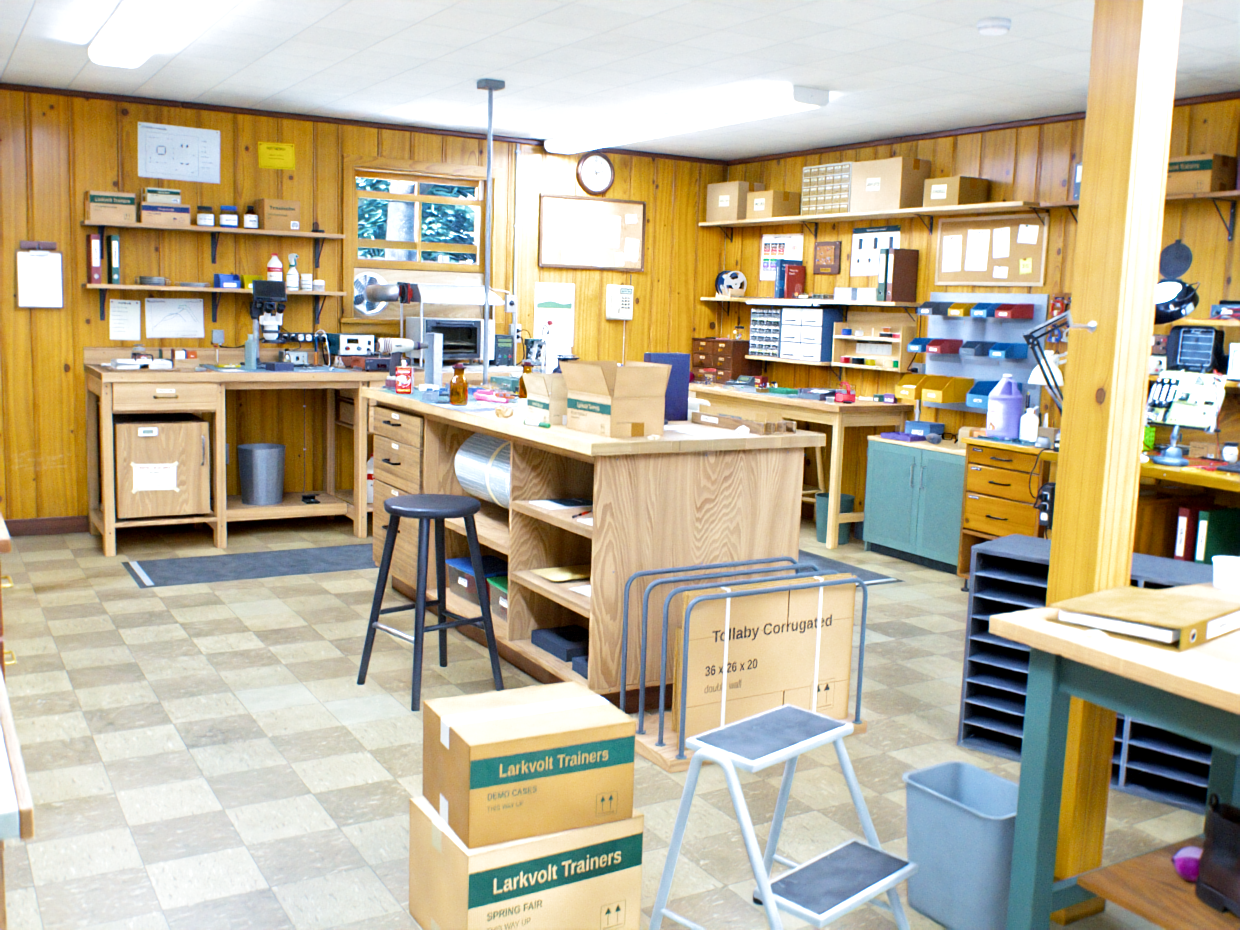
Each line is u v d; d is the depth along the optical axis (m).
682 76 5.182
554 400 3.984
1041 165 5.927
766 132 6.761
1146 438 5.164
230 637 4.535
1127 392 2.467
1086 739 2.554
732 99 5.684
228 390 6.662
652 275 7.985
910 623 5.087
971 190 6.141
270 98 6.139
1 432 6.102
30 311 6.098
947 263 6.475
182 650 4.350
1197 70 4.643
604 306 7.827
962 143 6.362
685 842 2.941
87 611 4.820
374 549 5.340
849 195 6.922
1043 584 3.454
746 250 8.041
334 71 5.333
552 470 4.199
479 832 2.300
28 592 5.081
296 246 6.749
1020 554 3.484
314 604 5.059
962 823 2.492
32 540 6.109
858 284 7.109
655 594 3.779
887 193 6.538
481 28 4.384
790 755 2.272
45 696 3.809
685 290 8.134
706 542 3.854
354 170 6.860
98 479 6.374
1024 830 2.312
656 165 7.887
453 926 2.345
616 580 3.696
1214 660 2.047
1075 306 2.507
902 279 6.624
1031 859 2.300
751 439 3.829
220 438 6.013
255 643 4.470
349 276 6.912
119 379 5.696
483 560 4.865
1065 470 2.547
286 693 3.927
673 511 3.772
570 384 3.838
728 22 4.160
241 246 6.594
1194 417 4.635
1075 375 2.515
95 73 5.555
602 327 7.840
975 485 5.588
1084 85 5.039
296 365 6.676
